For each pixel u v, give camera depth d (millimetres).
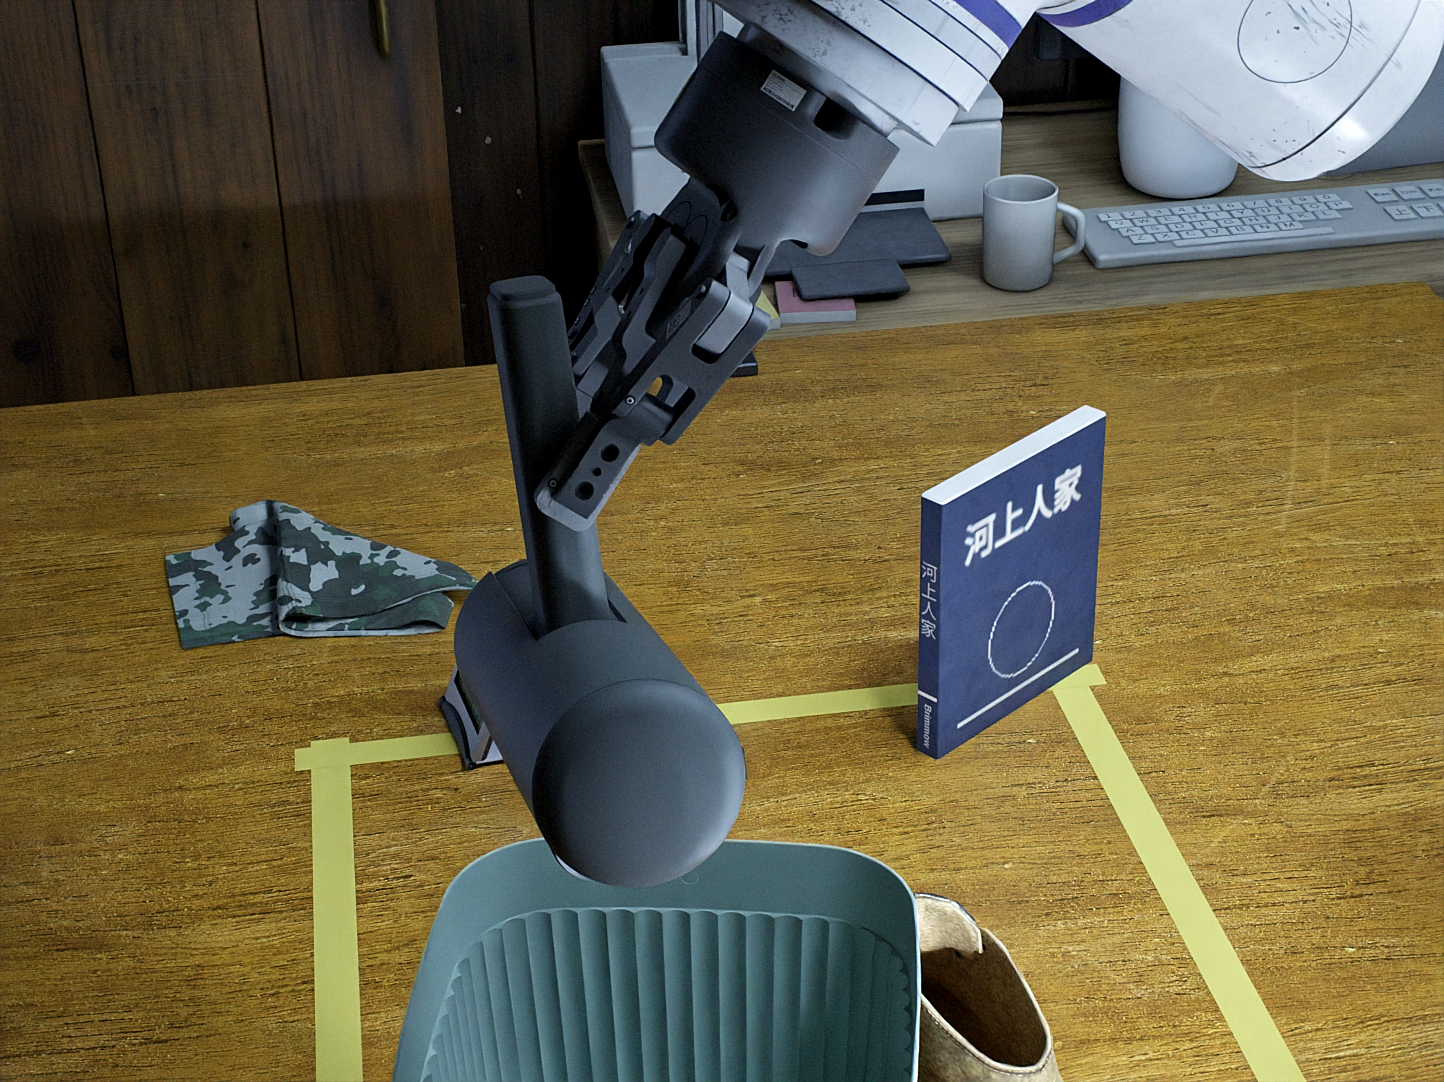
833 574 1889
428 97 2744
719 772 830
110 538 1963
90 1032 1459
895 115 845
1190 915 1528
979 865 1576
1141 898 1544
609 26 2997
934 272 2623
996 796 1639
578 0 2976
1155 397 2131
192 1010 1474
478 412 2137
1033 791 1643
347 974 1499
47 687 1780
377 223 2805
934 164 2703
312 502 2006
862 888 1100
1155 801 1630
